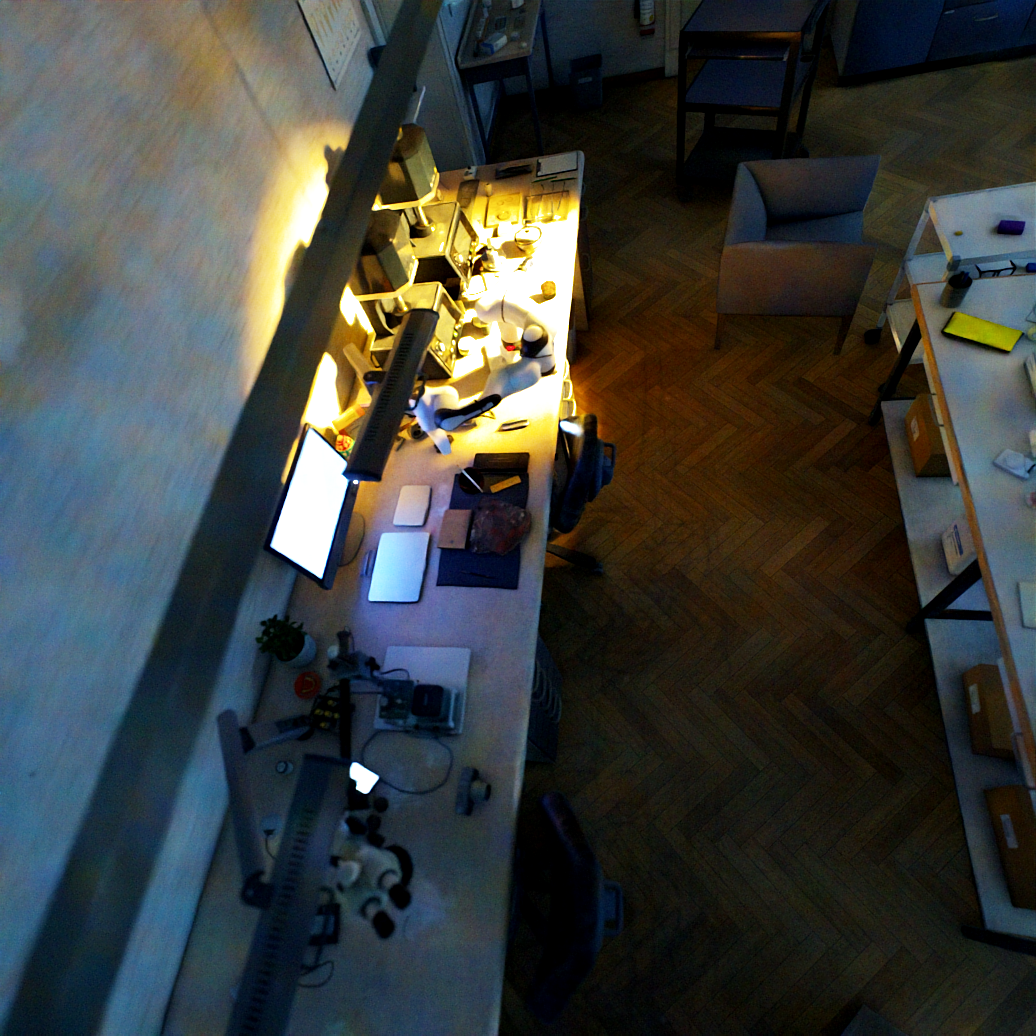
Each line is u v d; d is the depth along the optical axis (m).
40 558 1.434
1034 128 3.881
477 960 1.684
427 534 2.367
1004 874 2.071
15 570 1.379
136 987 1.704
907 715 2.536
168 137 1.799
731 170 4.080
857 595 2.805
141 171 1.706
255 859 1.367
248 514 1.051
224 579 0.994
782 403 3.373
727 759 2.616
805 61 3.736
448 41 4.139
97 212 1.574
